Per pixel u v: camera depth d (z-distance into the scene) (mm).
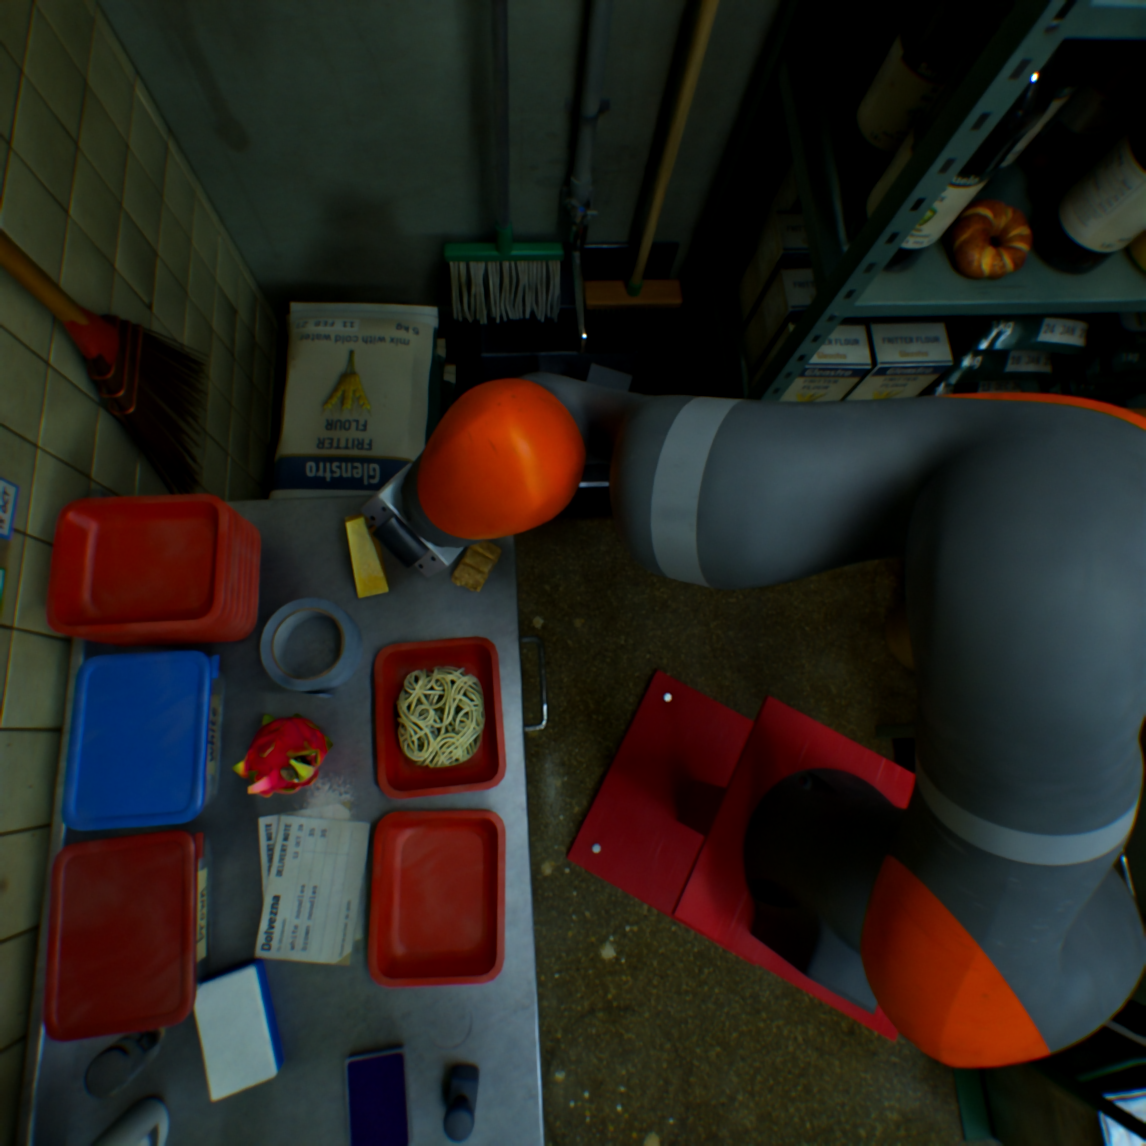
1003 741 366
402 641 872
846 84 981
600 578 1734
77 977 692
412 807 824
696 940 1540
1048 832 442
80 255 854
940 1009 540
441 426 576
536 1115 754
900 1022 582
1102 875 471
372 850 810
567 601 1714
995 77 575
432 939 787
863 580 1778
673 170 1261
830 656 1722
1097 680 319
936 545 360
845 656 1724
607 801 1590
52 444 785
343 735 840
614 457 499
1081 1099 1180
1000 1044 538
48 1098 697
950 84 695
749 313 1302
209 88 1049
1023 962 501
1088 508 325
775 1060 1490
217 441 1244
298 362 1337
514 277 1411
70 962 695
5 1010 677
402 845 809
